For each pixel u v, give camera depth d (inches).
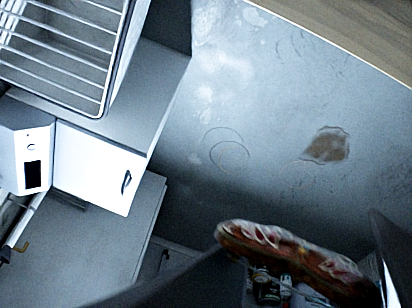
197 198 73.80
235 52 50.68
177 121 61.03
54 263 47.69
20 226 41.52
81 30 34.59
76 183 38.58
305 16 12.54
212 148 63.80
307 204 69.59
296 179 65.46
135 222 58.97
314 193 67.18
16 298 41.41
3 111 30.61
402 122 53.11
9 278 42.94
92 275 48.93
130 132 35.40
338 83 50.92
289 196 68.85
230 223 3.60
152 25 49.85
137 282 75.58
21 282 43.36
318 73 50.49
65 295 44.93
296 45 48.25
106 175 36.61
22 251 43.39
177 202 75.86
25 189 36.51
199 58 52.31
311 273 3.06
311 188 66.41
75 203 54.83
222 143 62.63
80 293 46.11
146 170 68.59
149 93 41.43
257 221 75.73
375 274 67.73
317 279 2.97
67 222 53.55
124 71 32.59
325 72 50.16
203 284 3.39
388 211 67.35
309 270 3.11
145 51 48.23
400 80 13.43
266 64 51.10
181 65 49.11
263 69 51.73
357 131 55.95
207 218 77.88
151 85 42.78
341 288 2.79
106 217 57.33
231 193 70.99
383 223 2.98
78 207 55.46
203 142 63.22
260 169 65.27
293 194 68.29
